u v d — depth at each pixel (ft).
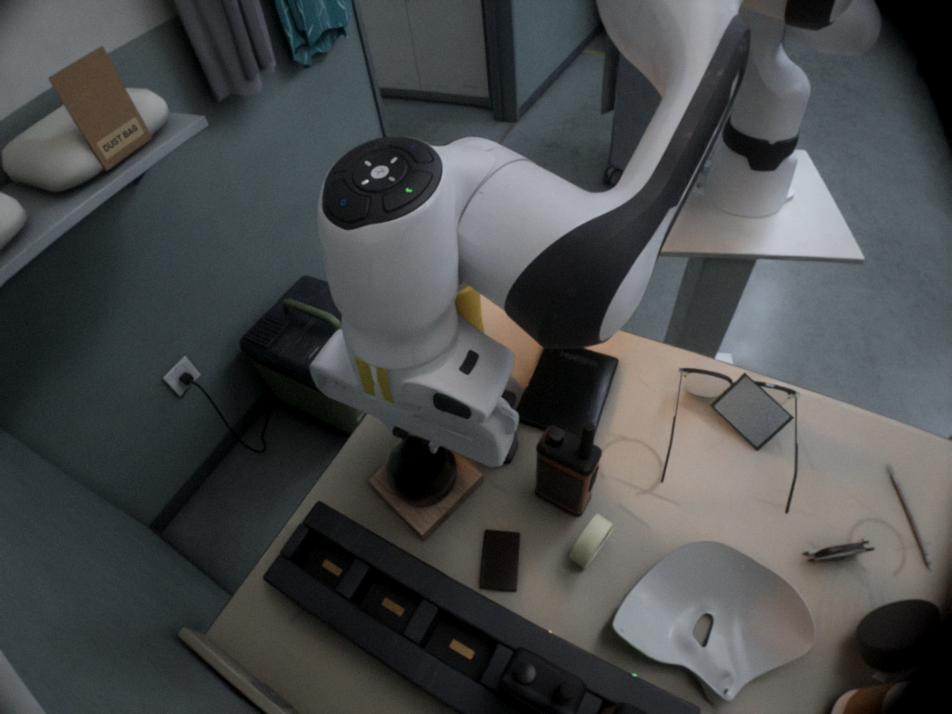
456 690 1.376
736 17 0.959
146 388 4.162
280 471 5.017
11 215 2.148
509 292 1.031
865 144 6.977
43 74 2.713
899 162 6.610
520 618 1.474
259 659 1.673
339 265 0.938
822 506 1.683
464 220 1.061
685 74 0.964
